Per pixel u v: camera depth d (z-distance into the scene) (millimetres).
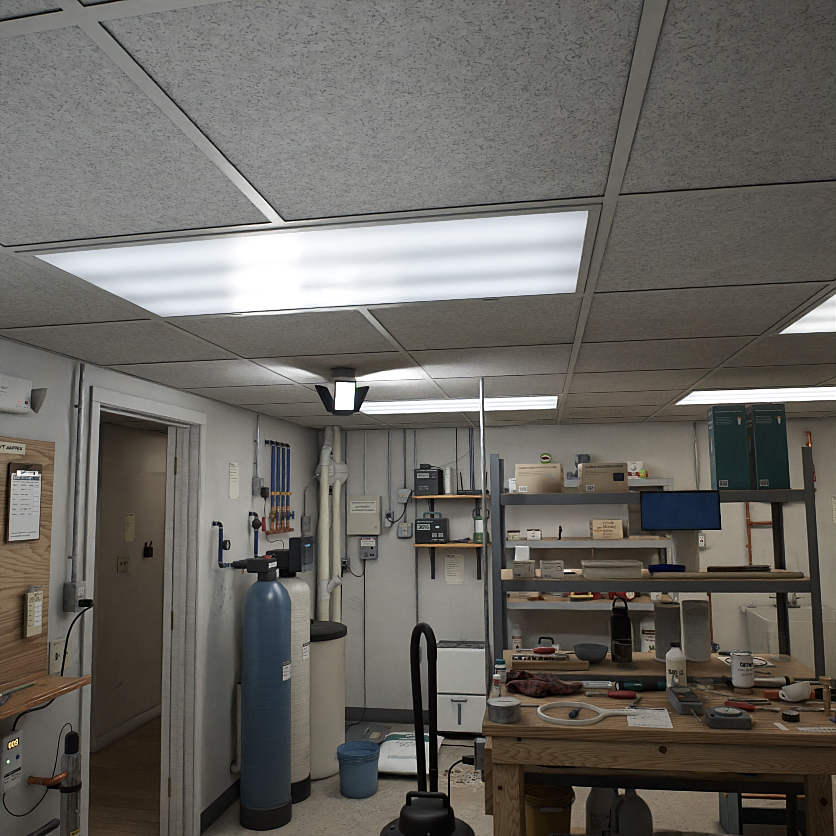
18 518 2253
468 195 1225
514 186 1190
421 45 811
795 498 2801
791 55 827
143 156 1067
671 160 1098
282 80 877
